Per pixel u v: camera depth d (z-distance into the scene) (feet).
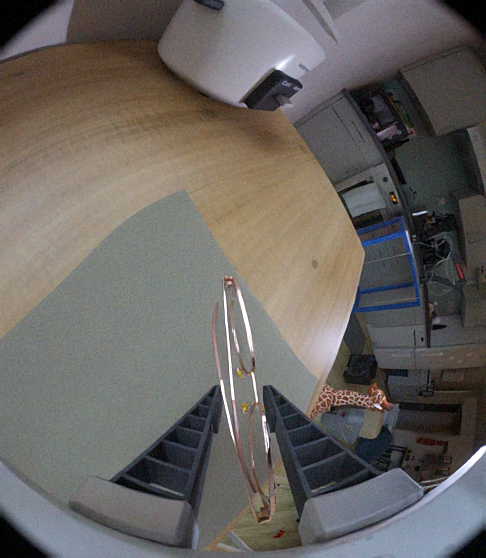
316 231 1.016
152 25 0.384
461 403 7.236
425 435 7.782
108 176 0.394
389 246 4.919
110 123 0.389
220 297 0.561
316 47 0.377
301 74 0.568
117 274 0.388
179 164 0.543
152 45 0.474
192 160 0.577
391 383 9.453
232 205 0.659
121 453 0.291
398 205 3.937
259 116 0.913
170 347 0.447
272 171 0.859
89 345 0.322
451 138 2.719
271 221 0.780
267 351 0.641
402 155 4.181
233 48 0.380
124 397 0.344
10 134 0.164
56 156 0.288
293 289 0.797
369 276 6.007
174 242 0.496
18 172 0.215
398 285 4.970
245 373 0.334
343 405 3.160
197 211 0.554
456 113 1.806
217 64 0.449
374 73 2.183
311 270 0.910
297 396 0.700
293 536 3.140
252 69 0.482
